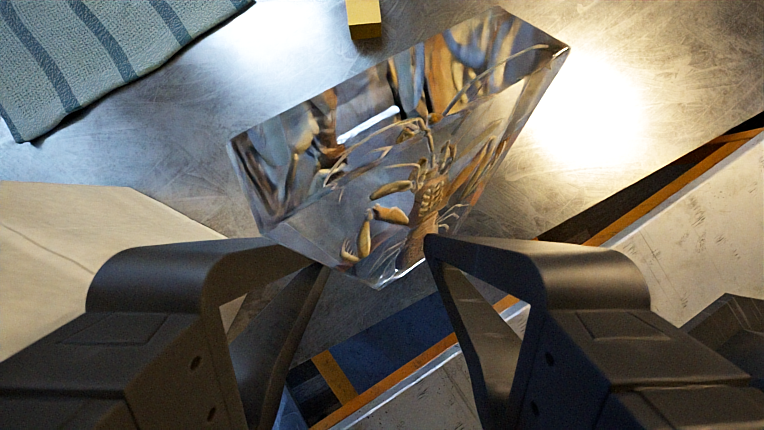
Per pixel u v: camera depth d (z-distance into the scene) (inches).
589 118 12.22
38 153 11.47
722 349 10.45
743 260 11.00
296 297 3.13
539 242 2.38
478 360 2.47
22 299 4.44
